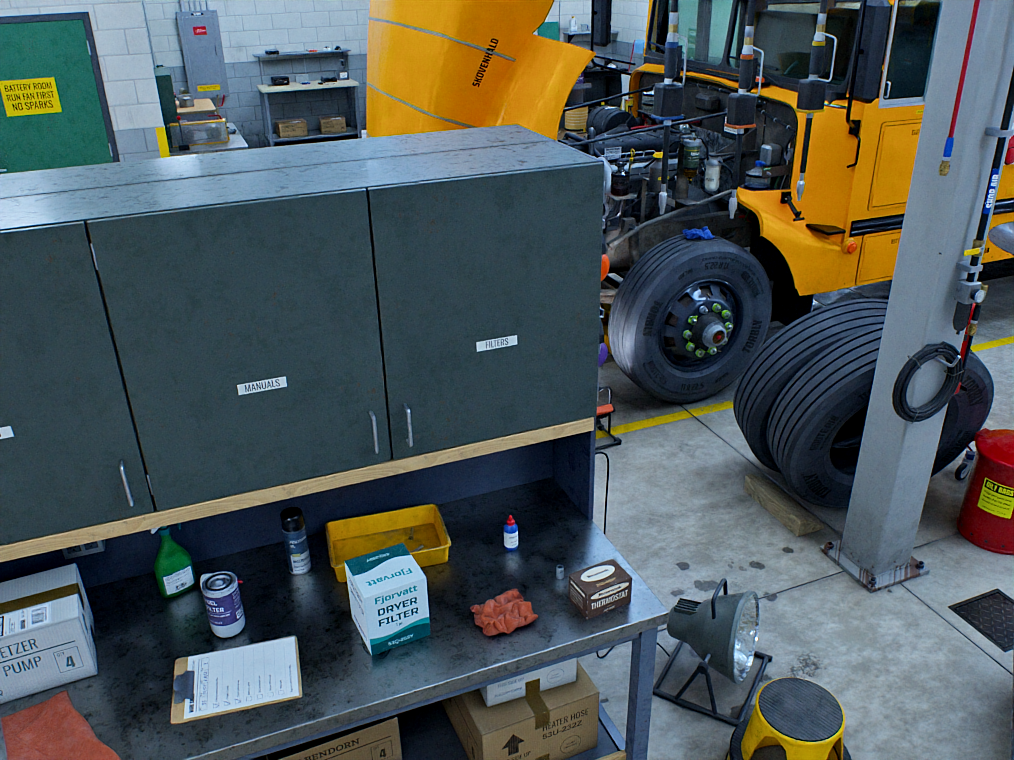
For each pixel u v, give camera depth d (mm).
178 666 2248
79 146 7317
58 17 6868
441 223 2166
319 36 12304
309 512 2722
